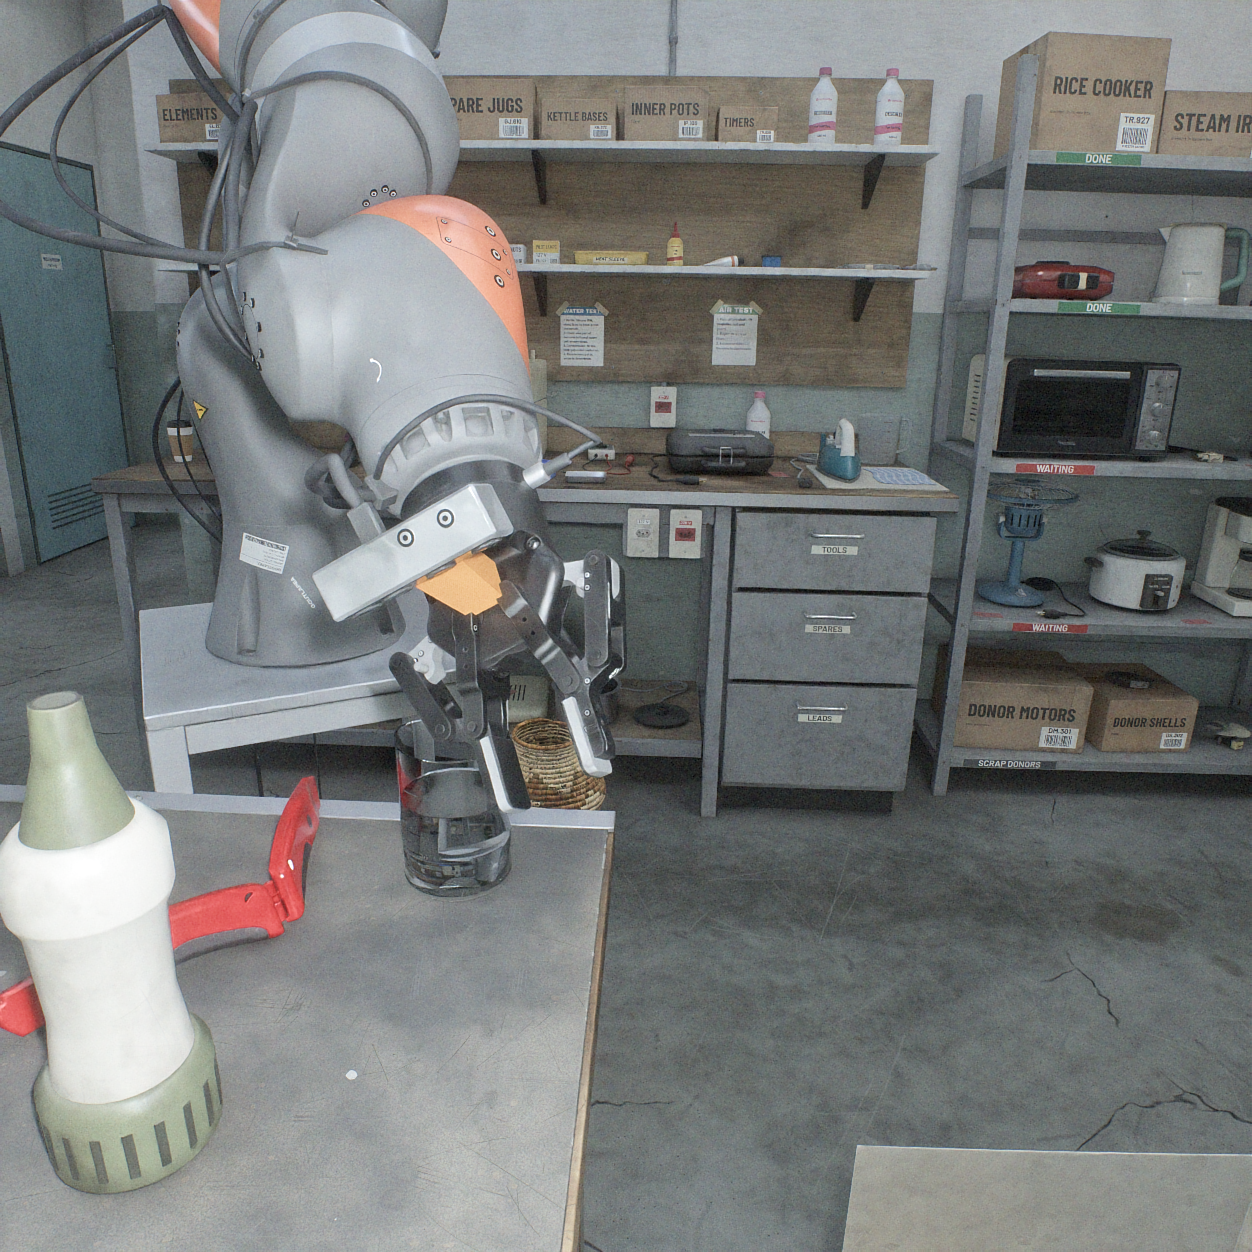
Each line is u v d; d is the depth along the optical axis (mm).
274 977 510
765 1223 1333
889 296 2594
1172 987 1827
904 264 2566
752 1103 1548
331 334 492
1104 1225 536
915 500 2162
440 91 605
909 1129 1497
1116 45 2093
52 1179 383
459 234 524
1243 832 2405
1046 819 2467
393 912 570
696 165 2516
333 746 2831
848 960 1907
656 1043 1678
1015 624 2429
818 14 2406
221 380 981
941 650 2806
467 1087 439
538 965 525
